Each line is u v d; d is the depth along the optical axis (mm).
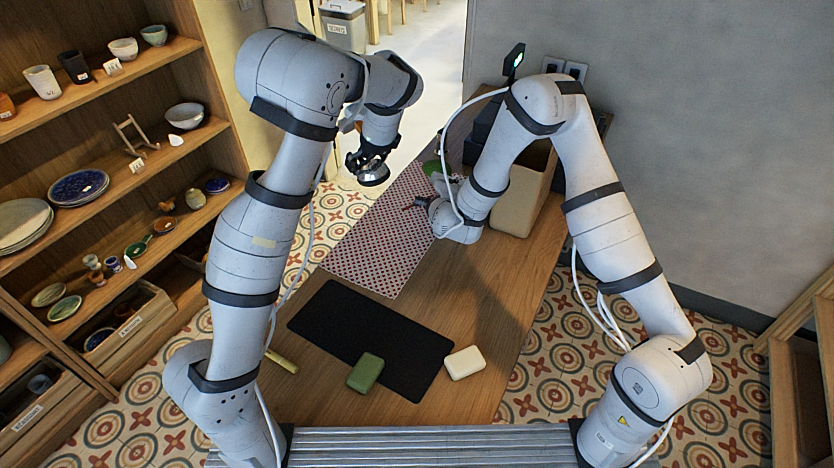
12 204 1460
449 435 827
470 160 1450
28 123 1243
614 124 1752
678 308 592
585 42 1606
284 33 456
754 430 1753
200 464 1662
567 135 657
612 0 1480
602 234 591
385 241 1227
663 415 576
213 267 502
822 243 1663
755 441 1722
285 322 1039
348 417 881
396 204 1337
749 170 1621
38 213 1434
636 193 1902
